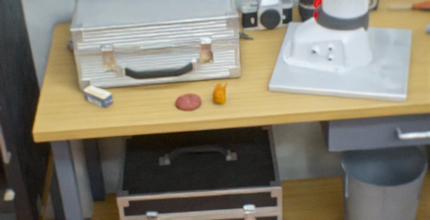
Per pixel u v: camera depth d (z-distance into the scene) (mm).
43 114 2076
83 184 2802
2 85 2058
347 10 2050
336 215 2637
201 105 2067
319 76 2113
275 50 2262
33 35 2488
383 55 2177
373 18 2374
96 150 2649
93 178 2709
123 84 2146
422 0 2444
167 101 2091
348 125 2062
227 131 2523
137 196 2299
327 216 2636
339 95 2059
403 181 2546
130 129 2025
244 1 2457
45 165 2527
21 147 2212
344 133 2075
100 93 2086
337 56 2111
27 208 2270
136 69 2125
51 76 2221
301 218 2636
